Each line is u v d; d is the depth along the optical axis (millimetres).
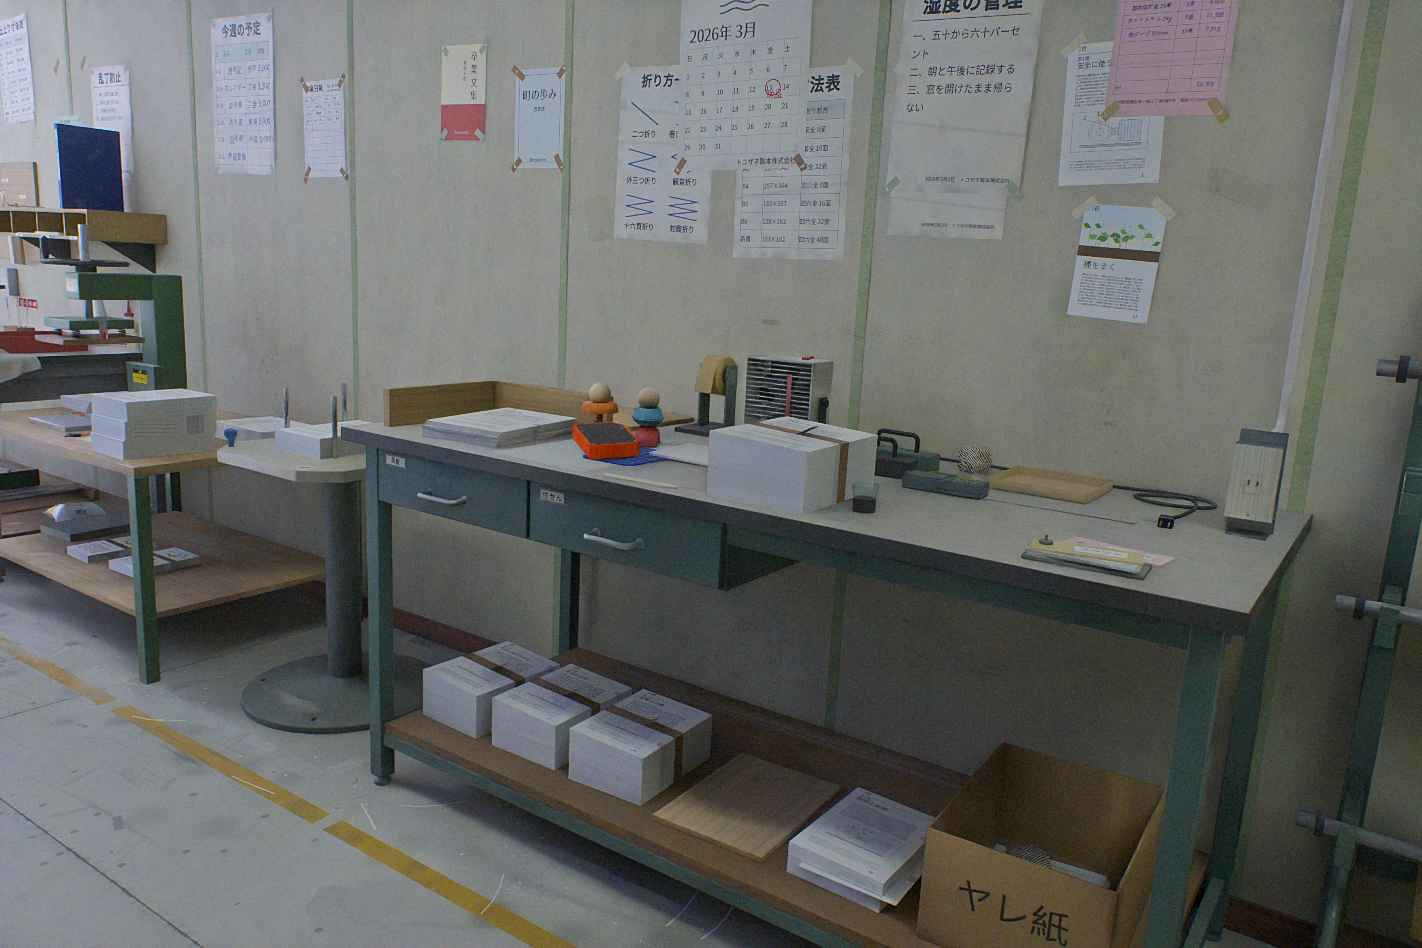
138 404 2877
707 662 2733
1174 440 2004
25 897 1964
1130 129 1973
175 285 3518
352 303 3369
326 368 3497
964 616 2301
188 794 2357
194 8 3652
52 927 1883
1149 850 1773
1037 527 1671
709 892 1905
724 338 2565
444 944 1893
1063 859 1975
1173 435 2004
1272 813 1993
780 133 2397
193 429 3021
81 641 3207
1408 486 1489
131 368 3544
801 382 2175
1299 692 1938
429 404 2372
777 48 2373
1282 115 1830
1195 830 1409
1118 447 2065
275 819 2274
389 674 2398
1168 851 1412
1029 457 2170
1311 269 1805
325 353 3489
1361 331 1806
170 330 3527
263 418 3419
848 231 2336
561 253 2829
